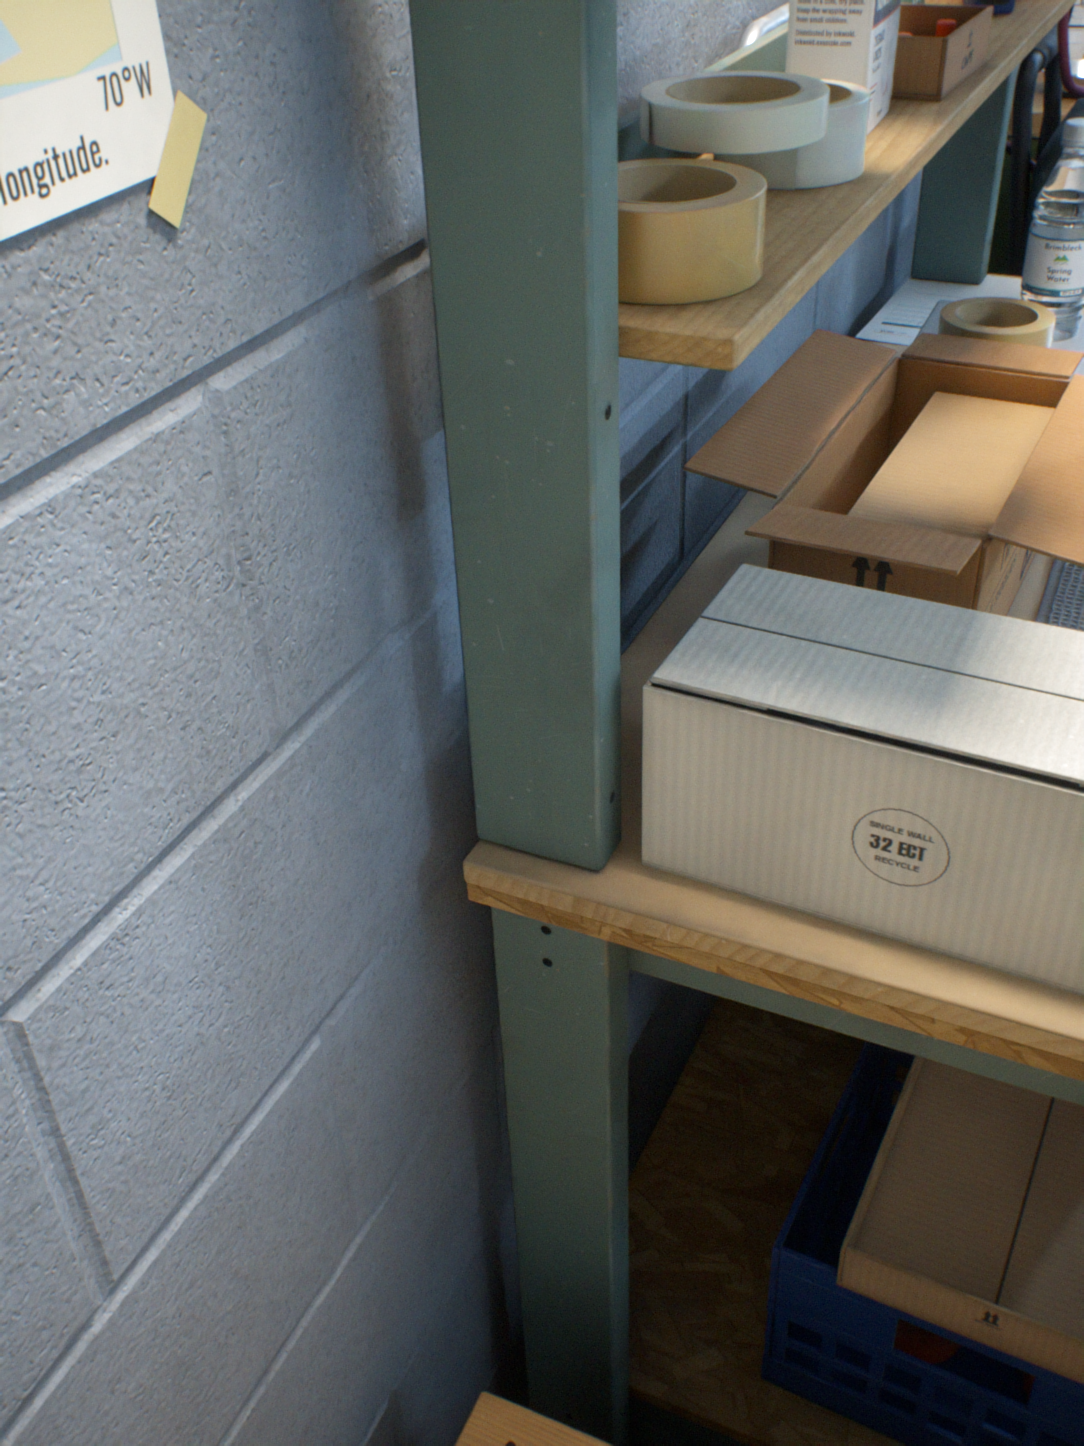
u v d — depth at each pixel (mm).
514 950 974
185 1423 805
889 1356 1188
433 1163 1064
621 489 1114
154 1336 754
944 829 769
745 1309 1360
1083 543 934
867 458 1198
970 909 790
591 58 617
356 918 861
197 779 678
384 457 771
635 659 1089
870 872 809
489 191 666
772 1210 1449
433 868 948
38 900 593
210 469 635
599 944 933
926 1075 1325
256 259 631
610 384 720
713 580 1184
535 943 961
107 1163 680
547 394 712
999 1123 1277
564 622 786
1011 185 1863
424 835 924
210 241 600
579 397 705
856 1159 1465
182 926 693
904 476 1076
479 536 779
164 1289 752
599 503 742
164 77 551
